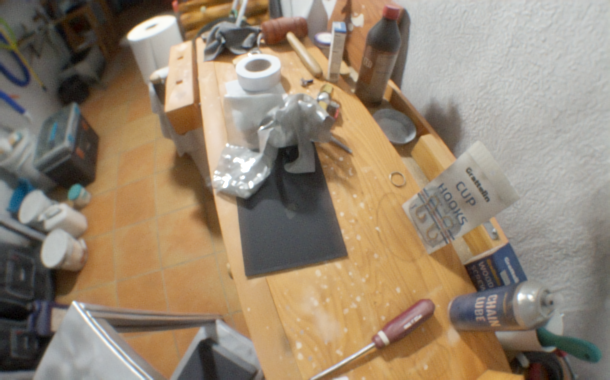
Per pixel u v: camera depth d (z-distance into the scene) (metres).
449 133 0.471
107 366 0.226
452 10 0.335
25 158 0.962
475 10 0.293
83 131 1.272
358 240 0.347
